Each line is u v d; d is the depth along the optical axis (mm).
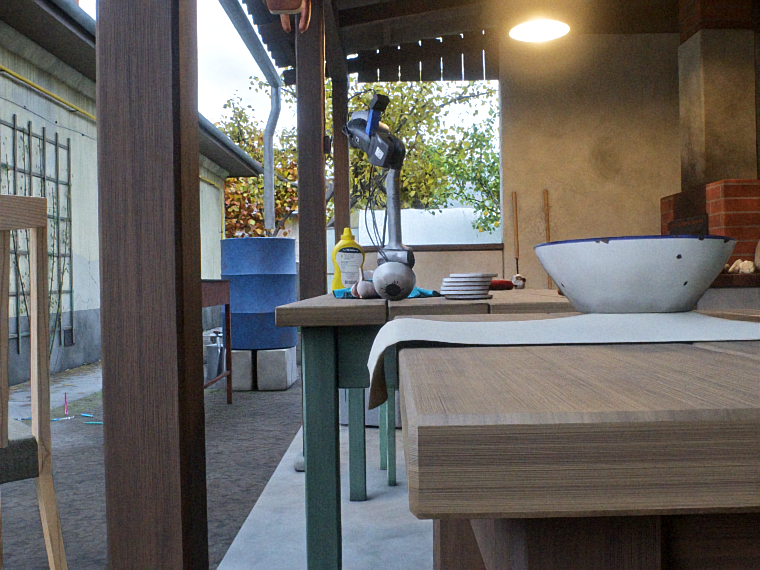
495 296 1682
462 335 519
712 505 234
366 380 1312
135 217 943
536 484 234
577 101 5145
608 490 234
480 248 5151
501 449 234
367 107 13327
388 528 2368
